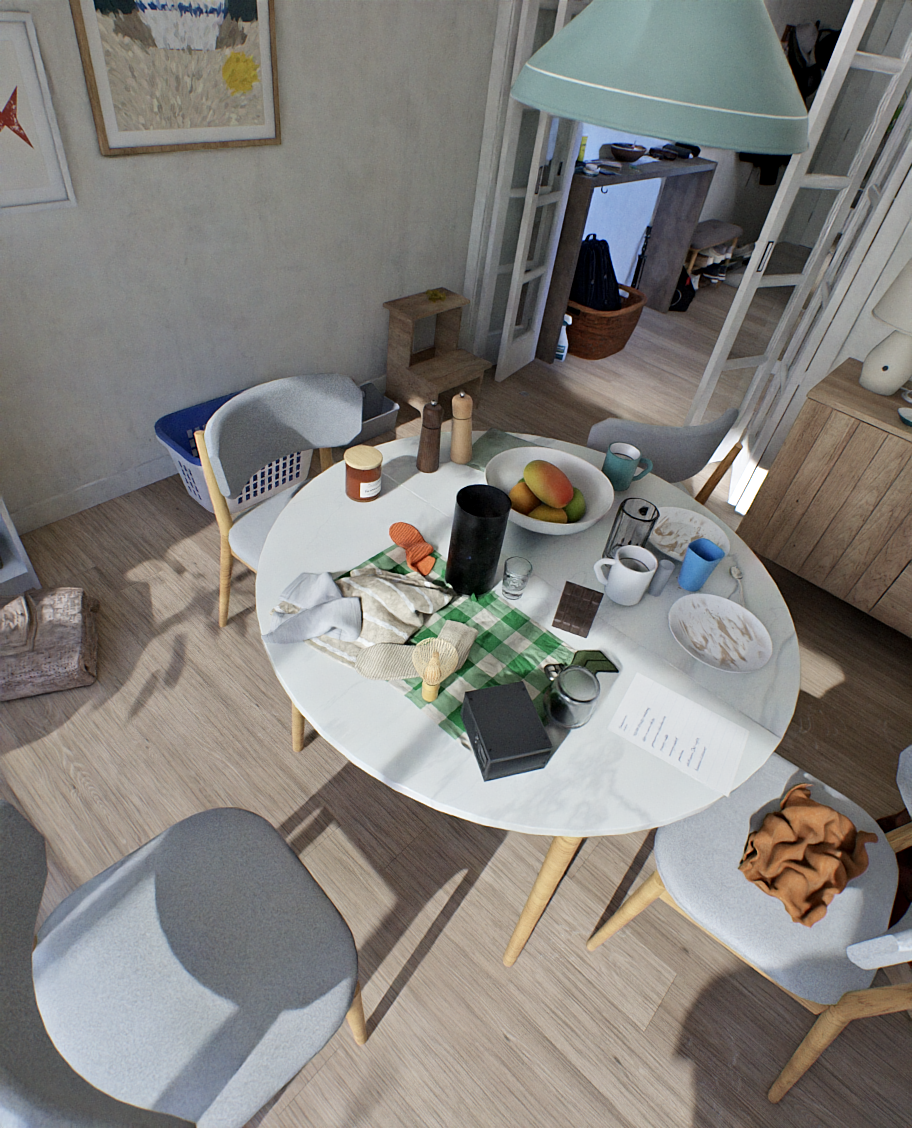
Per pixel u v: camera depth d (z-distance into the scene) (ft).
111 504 8.017
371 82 7.726
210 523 7.982
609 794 3.218
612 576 4.158
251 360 8.607
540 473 4.400
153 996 3.108
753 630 4.156
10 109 5.316
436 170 9.215
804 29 14.277
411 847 5.366
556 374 12.229
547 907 5.146
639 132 2.153
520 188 10.078
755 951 3.643
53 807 5.235
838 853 3.924
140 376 7.557
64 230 6.171
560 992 4.715
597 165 11.287
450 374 9.904
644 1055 4.488
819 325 7.789
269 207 7.626
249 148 7.073
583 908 5.173
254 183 7.331
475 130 9.351
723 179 16.292
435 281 10.441
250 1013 3.113
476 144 9.511
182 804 5.390
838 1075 4.528
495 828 5.575
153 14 5.692
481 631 3.907
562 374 12.261
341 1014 3.205
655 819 3.149
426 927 4.930
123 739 5.750
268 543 4.248
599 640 3.975
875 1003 3.311
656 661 3.906
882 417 6.475
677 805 3.218
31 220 5.925
